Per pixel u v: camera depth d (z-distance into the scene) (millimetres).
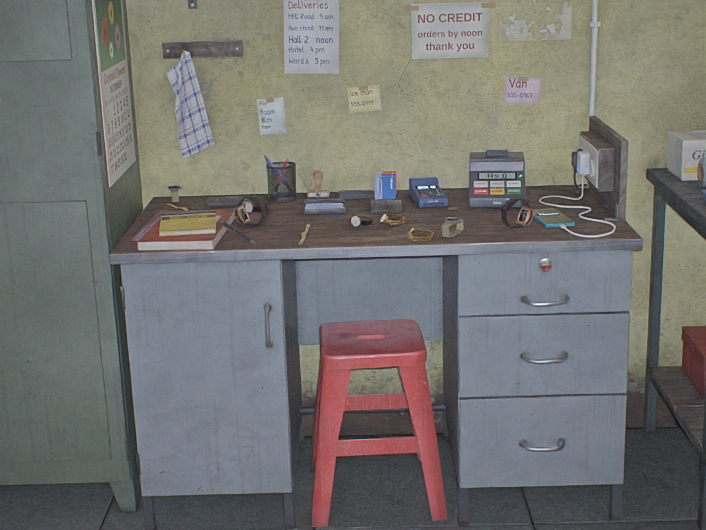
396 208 2981
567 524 2910
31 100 2708
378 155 3221
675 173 3103
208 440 2840
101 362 2891
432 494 2936
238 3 3106
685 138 3053
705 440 2791
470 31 3121
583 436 2832
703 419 2995
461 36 3125
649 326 3314
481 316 2750
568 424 2823
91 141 2735
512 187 2996
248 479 2869
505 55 3141
